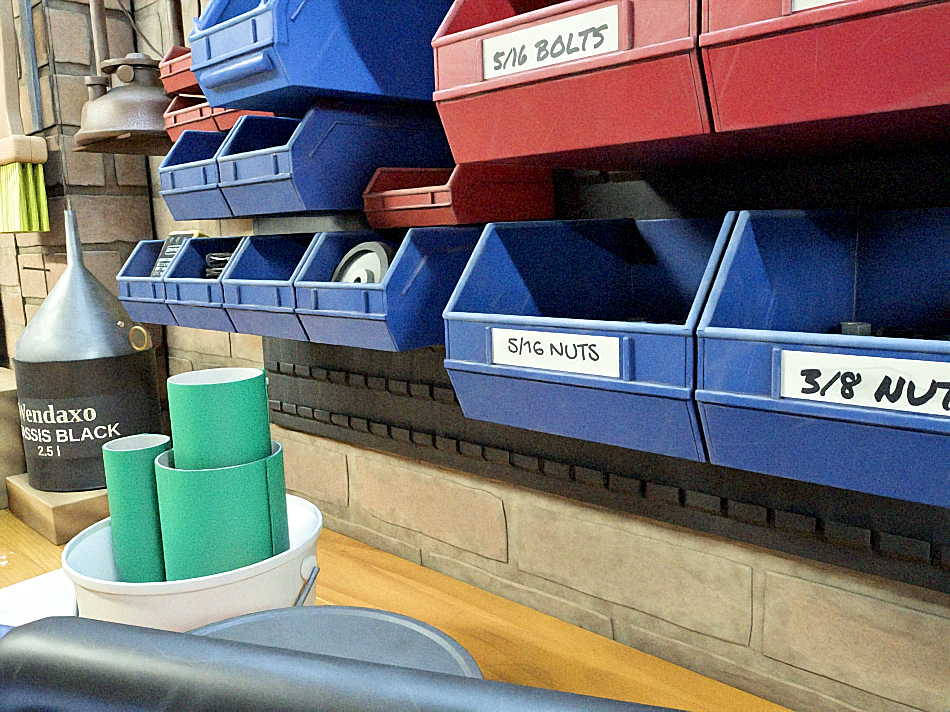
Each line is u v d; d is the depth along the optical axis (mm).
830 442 289
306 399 859
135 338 917
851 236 431
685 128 318
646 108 325
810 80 278
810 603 506
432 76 574
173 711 106
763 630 532
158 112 819
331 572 757
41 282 1099
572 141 357
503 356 388
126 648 112
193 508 461
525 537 674
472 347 403
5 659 116
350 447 833
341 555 797
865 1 255
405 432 739
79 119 992
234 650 109
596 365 350
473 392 415
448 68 387
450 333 413
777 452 307
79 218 1001
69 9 976
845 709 500
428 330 505
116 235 1037
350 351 792
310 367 845
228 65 515
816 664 509
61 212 1009
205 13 548
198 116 706
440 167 625
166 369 1104
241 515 468
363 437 797
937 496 273
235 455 470
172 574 478
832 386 281
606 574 618
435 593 705
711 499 527
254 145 606
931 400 259
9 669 115
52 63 967
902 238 421
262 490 476
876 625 479
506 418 409
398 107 587
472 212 518
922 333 422
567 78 341
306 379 854
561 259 481
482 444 680
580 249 495
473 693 97
